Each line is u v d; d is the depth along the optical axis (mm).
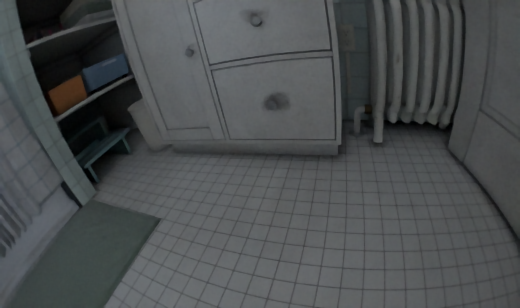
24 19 685
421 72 619
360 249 459
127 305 426
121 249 588
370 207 555
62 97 759
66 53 1094
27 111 560
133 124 1553
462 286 271
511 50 230
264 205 661
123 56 1118
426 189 538
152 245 598
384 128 868
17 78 491
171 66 740
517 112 264
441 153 640
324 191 653
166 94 825
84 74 904
